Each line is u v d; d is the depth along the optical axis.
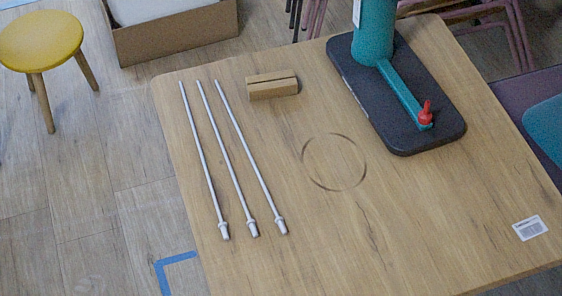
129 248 2.032
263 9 2.660
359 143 1.294
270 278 1.128
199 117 1.339
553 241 1.158
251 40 2.556
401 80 1.340
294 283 1.122
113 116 2.344
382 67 1.362
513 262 1.136
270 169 1.261
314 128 1.318
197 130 1.319
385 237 1.171
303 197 1.223
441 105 1.318
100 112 2.356
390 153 1.279
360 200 1.217
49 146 2.269
